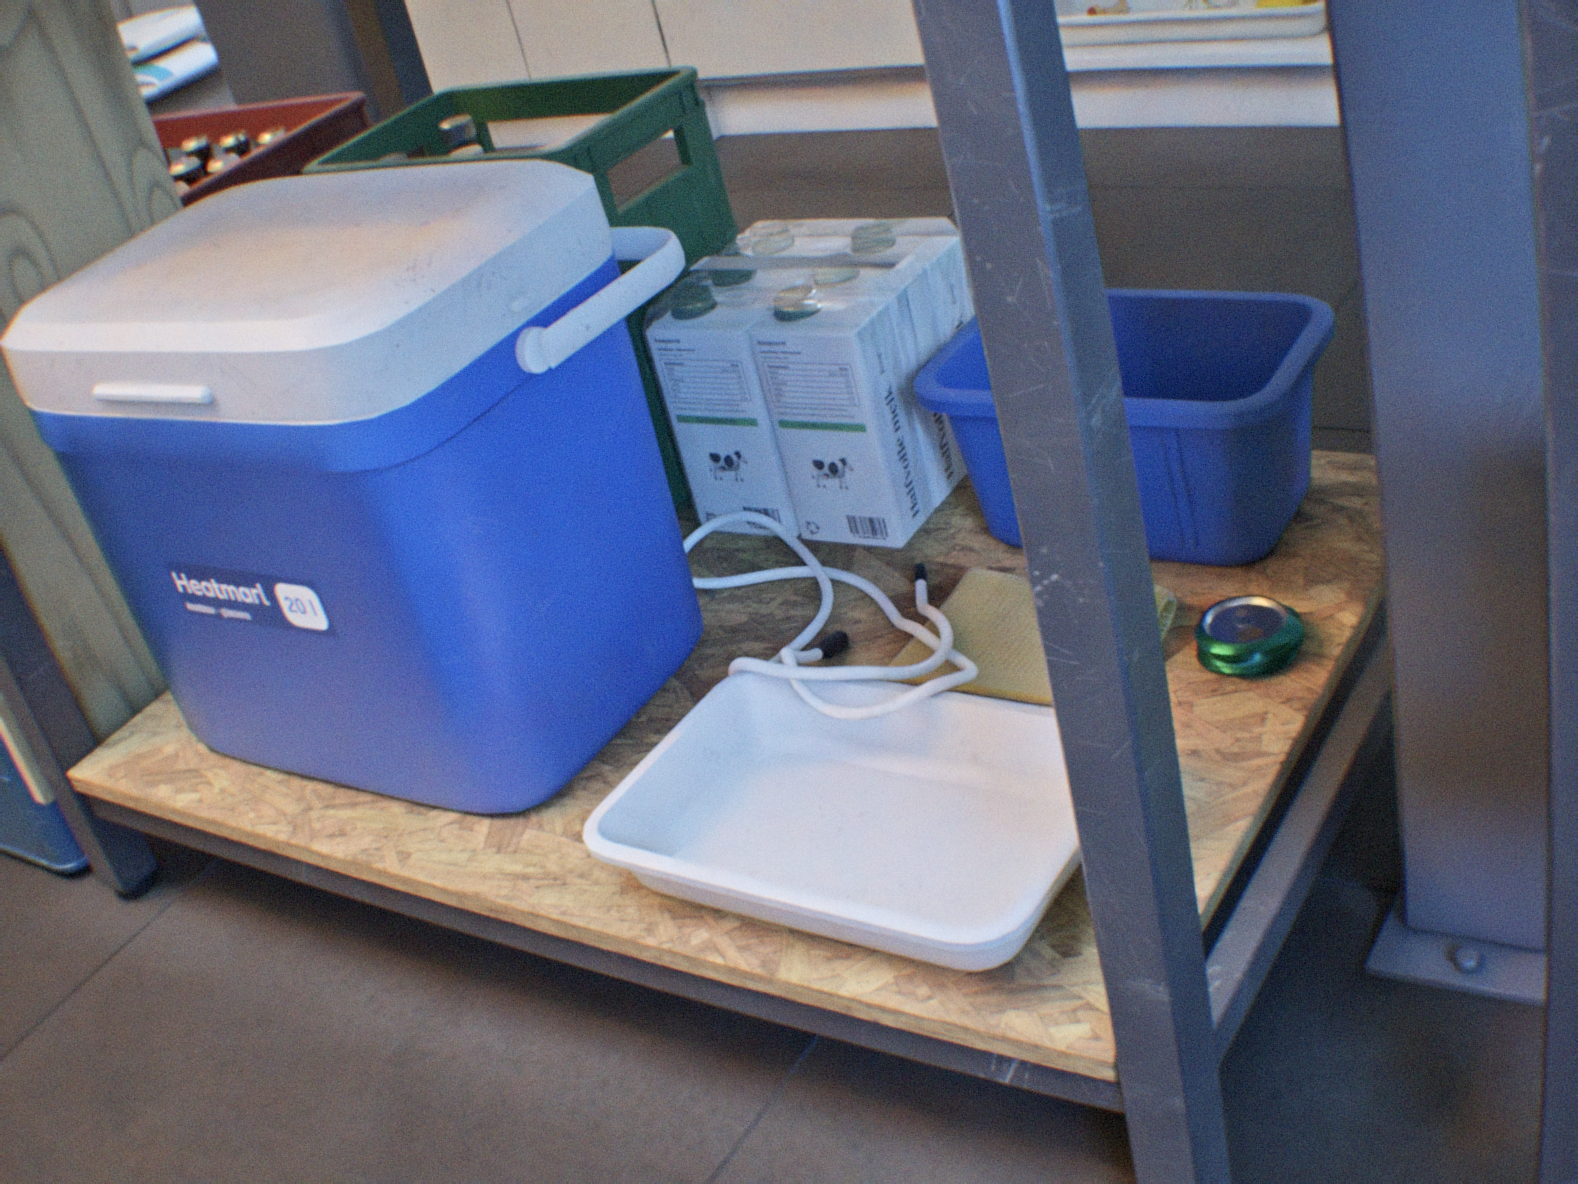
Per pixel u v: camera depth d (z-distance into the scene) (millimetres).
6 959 1460
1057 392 711
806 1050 1174
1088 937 999
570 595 1207
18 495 1408
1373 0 816
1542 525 917
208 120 1852
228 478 1151
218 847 1347
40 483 1424
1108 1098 946
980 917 1030
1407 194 861
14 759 1476
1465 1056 1030
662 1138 1135
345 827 1261
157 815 1377
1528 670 969
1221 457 1216
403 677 1175
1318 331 1245
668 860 1064
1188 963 874
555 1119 1170
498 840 1207
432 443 1079
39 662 1388
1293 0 2378
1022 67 643
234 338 1073
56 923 1490
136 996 1379
